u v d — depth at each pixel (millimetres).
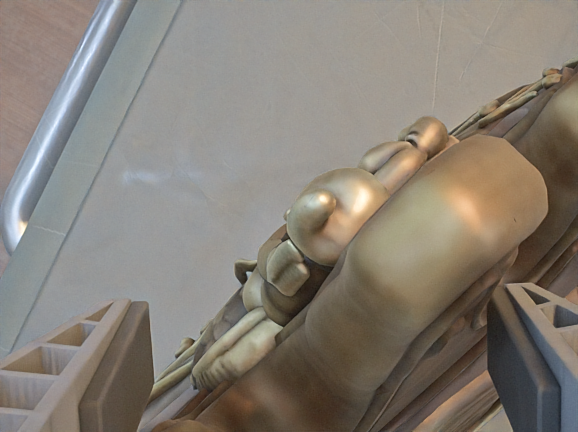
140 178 242
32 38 546
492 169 93
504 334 121
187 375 165
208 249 240
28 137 542
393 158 150
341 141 241
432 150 152
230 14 244
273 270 131
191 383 164
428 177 91
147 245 241
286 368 142
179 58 244
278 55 243
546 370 106
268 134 242
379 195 124
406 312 94
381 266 93
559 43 240
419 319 94
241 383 145
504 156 95
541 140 128
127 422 116
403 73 241
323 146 241
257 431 142
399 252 92
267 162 241
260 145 241
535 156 131
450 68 241
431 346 116
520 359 111
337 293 108
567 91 122
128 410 117
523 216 92
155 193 242
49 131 309
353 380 116
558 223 139
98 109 248
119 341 119
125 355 117
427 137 152
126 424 116
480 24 241
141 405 125
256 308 146
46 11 546
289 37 243
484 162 93
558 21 240
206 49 244
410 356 113
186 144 242
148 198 242
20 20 547
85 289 241
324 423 142
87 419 103
